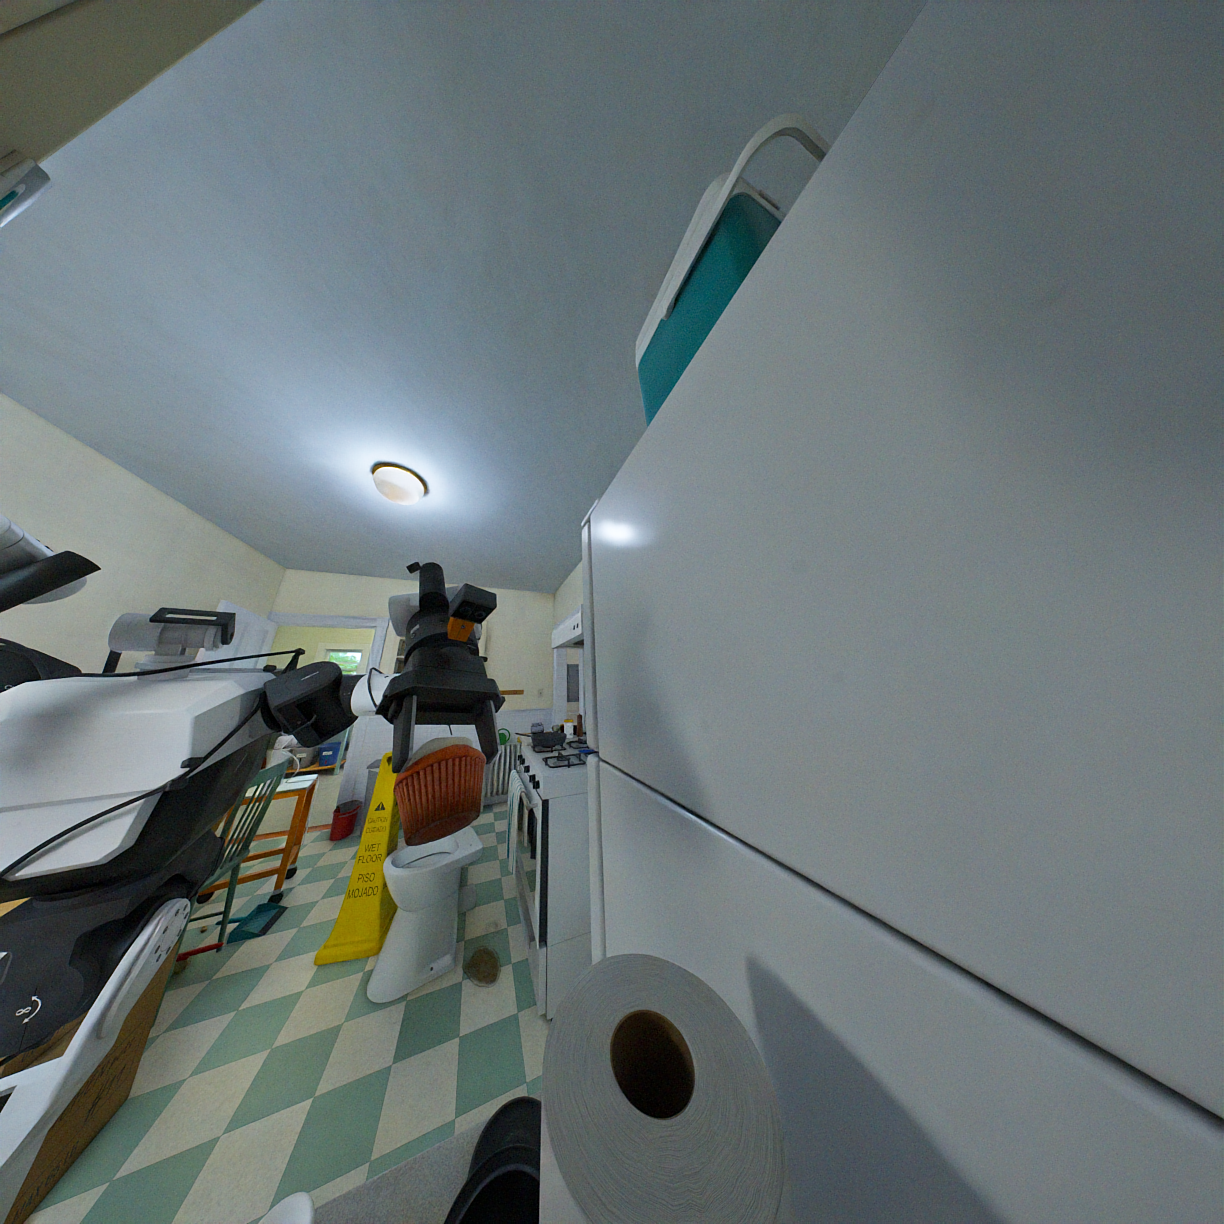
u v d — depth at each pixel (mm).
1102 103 103
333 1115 882
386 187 788
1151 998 84
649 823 319
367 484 1928
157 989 988
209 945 1401
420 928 1313
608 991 167
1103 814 92
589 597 574
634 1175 104
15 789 367
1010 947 106
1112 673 93
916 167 151
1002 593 114
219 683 487
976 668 118
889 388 154
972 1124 110
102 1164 799
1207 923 78
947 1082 116
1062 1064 95
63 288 970
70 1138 789
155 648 478
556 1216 103
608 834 406
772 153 749
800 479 194
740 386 251
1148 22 97
